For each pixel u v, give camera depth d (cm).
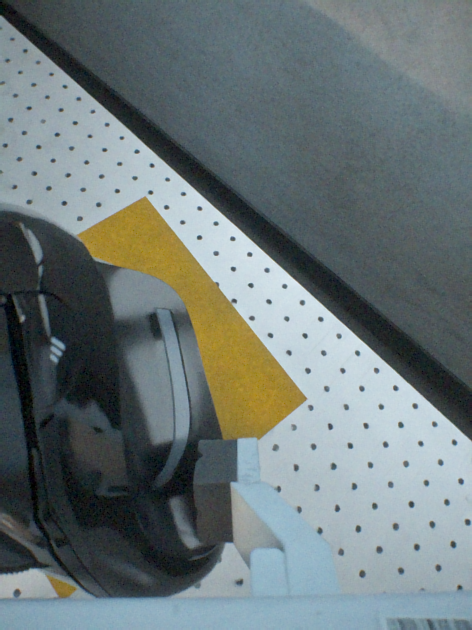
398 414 39.0
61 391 5.8
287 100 85.6
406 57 62.7
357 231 100.0
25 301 5.3
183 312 11.8
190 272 40.8
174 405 10.9
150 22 97.1
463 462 38.3
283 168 102.3
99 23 111.4
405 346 119.6
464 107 62.1
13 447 5.8
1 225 5.5
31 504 6.4
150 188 43.7
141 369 10.6
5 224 5.5
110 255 40.4
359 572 35.4
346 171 88.5
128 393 10.1
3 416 5.7
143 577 9.4
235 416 36.9
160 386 10.8
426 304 101.5
